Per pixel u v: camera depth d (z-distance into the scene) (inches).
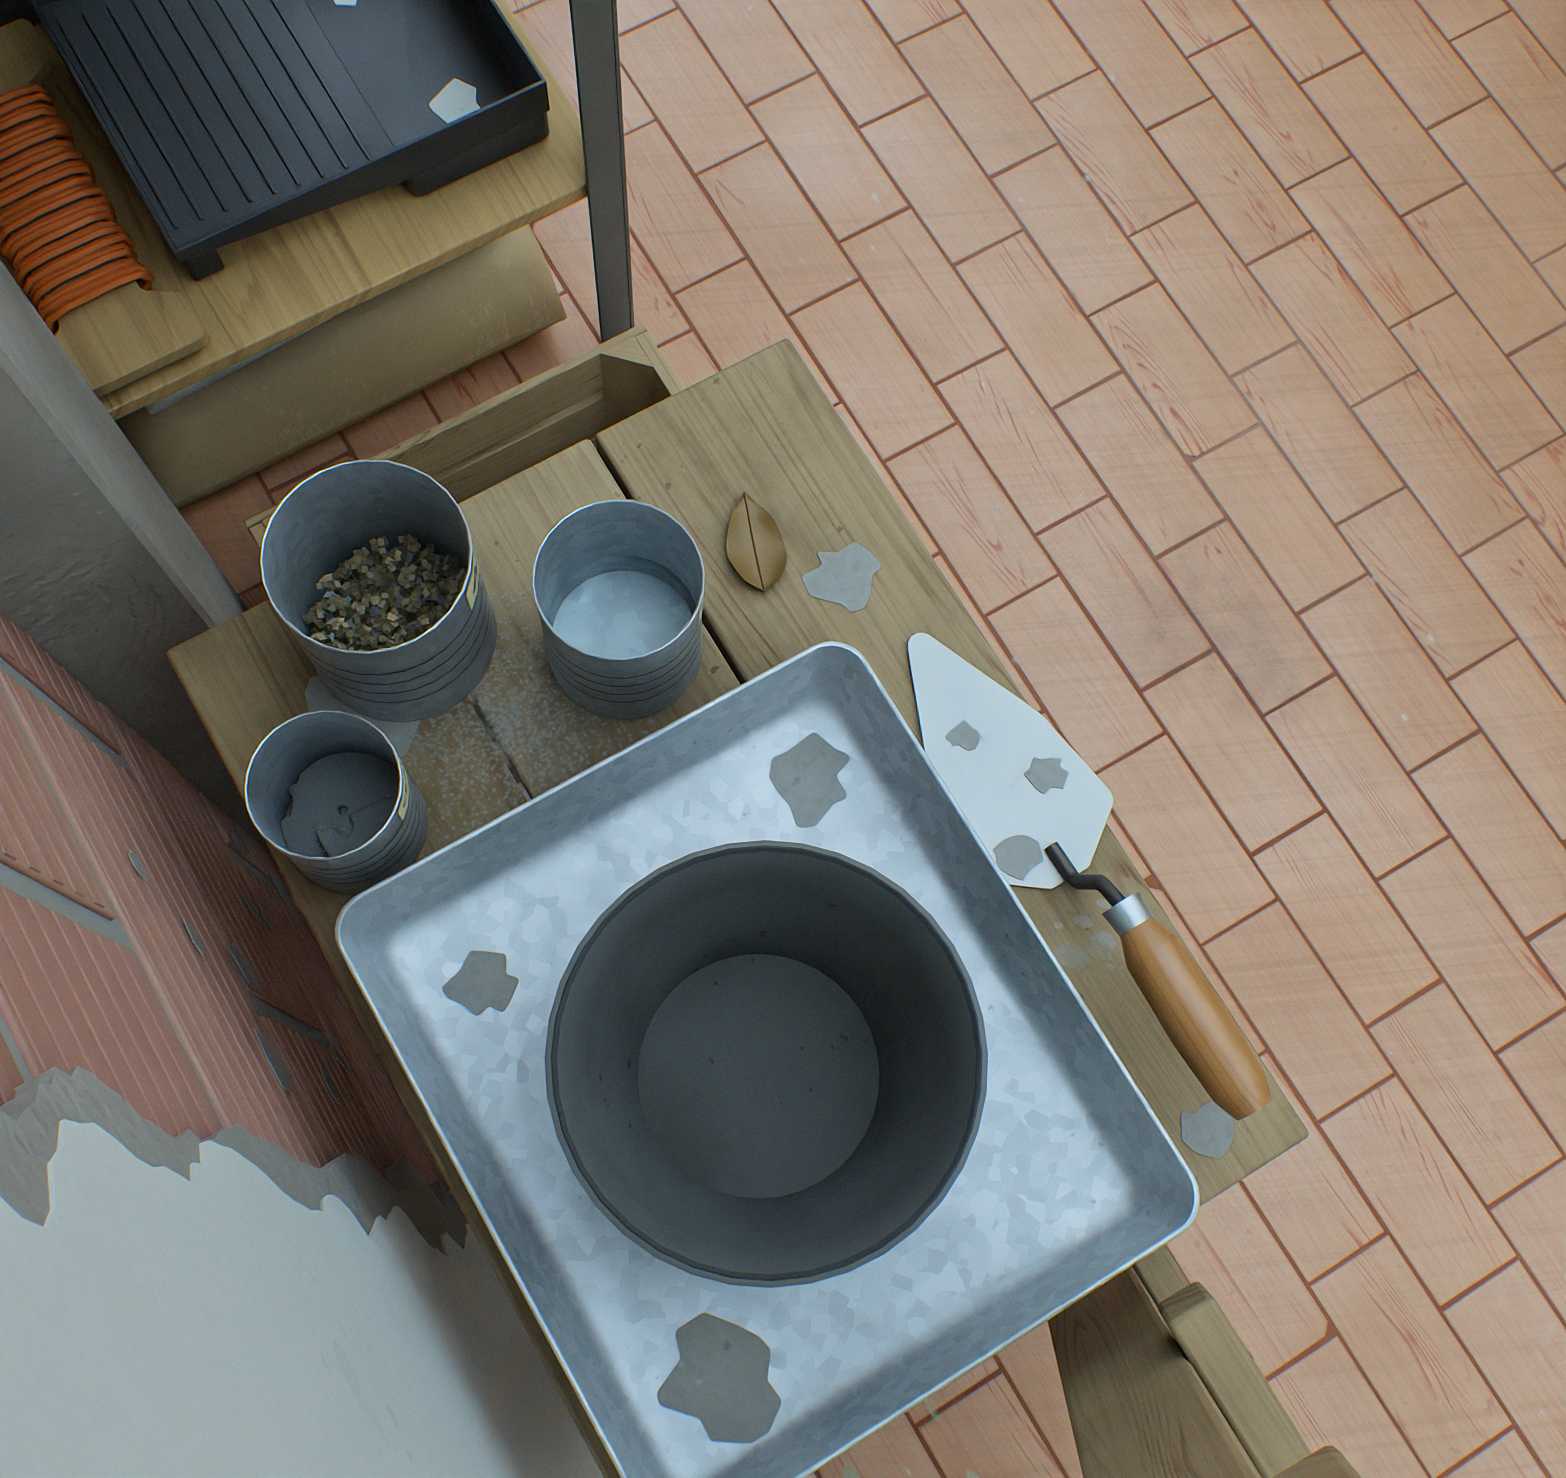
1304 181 63.71
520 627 35.71
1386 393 61.41
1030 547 59.06
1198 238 62.75
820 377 60.43
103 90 46.12
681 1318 32.04
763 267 61.49
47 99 47.39
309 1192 28.60
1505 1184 53.98
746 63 63.81
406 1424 25.89
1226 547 59.44
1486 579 59.62
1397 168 64.03
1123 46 64.87
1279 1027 54.94
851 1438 29.95
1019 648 58.02
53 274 45.53
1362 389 61.40
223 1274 20.66
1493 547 59.97
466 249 48.19
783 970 33.68
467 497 57.67
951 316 61.36
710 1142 32.71
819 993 33.60
